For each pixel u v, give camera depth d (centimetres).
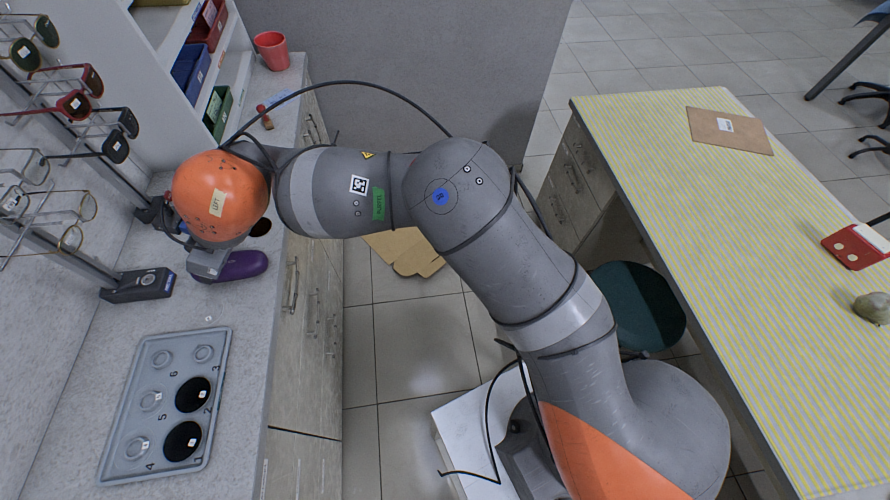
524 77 163.2
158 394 64.3
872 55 307.8
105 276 70.9
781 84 279.3
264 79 121.9
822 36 324.5
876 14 224.4
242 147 56.2
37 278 63.4
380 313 165.5
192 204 48.2
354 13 130.0
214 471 59.4
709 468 38.2
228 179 49.0
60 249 53.4
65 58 69.7
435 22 136.8
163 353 69.1
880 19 224.5
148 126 84.7
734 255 99.0
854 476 70.4
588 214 138.1
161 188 93.6
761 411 76.7
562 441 41.5
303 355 95.4
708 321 87.9
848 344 85.5
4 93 61.3
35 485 57.8
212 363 68.8
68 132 65.7
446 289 173.2
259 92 117.7
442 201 35.2
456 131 184.6
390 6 129.7
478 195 35.0
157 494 57.5
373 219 47.5
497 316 43.2
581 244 149.5
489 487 72.3
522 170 219.7
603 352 39.5
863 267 93.9
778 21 338.9
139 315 74.2
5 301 58.0
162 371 67.7
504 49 150.3
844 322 88.6
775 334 86.5
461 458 75.0
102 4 63.2
